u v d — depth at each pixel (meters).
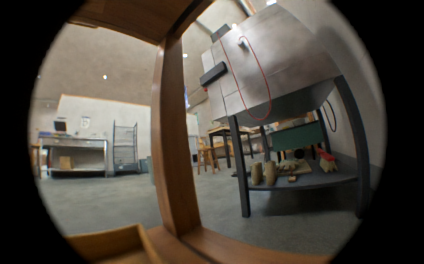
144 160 2.482
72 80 2.408
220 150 5.811
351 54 0.142
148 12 0.145
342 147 0.419
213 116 0.524
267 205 0.411
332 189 0.294
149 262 0.064
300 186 0.266
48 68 1.236
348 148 0.341
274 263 0.053
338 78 0.172
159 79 0.187
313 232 0.156
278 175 0.439
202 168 2.353
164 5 0.140
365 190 0.097
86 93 3.495
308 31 0.207
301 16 0.288
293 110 0.479
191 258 0.080
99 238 0.059
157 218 0.410
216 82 0.521
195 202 0.168
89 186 0.819
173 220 0.131
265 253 0.070
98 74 2.881
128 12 0.127
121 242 0.075
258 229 0.269
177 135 0.180
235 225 0.324
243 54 0.411
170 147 0.165
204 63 0.597
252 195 0.570
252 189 0.389
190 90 5.726
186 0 0.138
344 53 0.174
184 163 0.176
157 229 0.140
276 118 0.607
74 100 1.528
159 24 0.184
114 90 4.147
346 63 0.190
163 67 0.190
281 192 0.495
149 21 0.168
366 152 0.115
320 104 0.413
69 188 0.587
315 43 0.202
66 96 1.359
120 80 3.690
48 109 2.659
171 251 0.091
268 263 0.056
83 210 0.321
